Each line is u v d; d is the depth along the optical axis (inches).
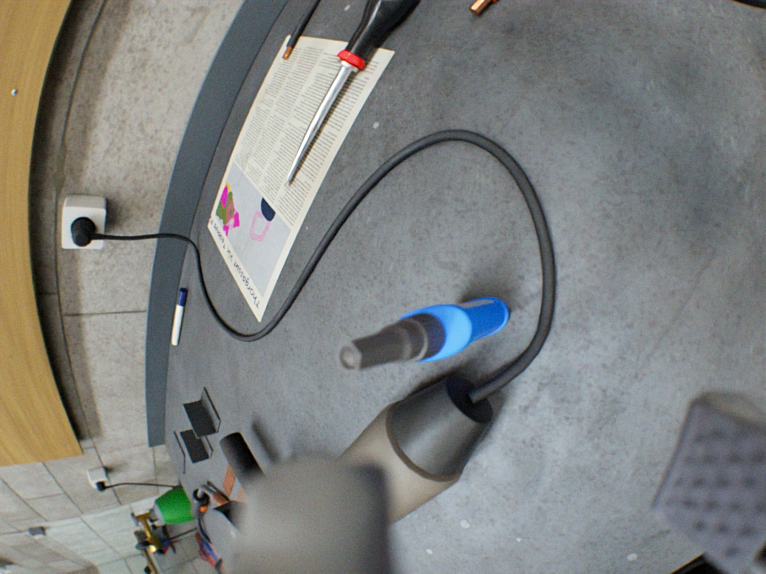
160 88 11.81
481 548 6.60
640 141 4.46
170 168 15.33
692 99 3.51
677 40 3.33
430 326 4.43
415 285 7.92
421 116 7.63
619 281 4.99
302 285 10.56
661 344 4.42
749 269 3.16
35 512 18.05
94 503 27.55
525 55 5.73
